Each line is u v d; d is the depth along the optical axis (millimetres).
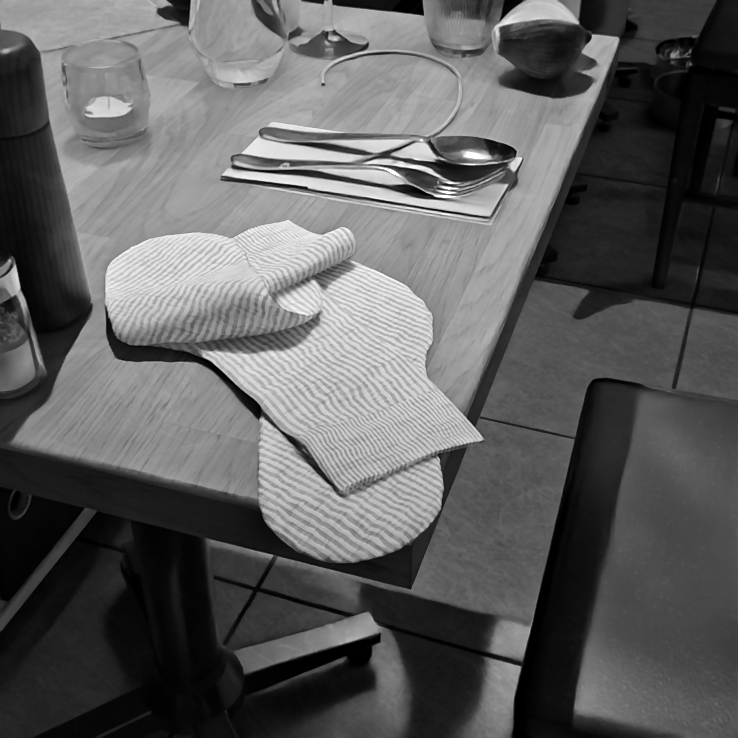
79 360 619
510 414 1771
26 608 1444
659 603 854
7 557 1310
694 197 1957
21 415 579
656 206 2340
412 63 983
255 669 1280
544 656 811
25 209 594
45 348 628
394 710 1316
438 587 1474
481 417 1767
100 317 654
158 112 896
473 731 1293
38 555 1377
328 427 551
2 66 549
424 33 1045
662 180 2438
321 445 540
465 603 1451
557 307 2025
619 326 1975
